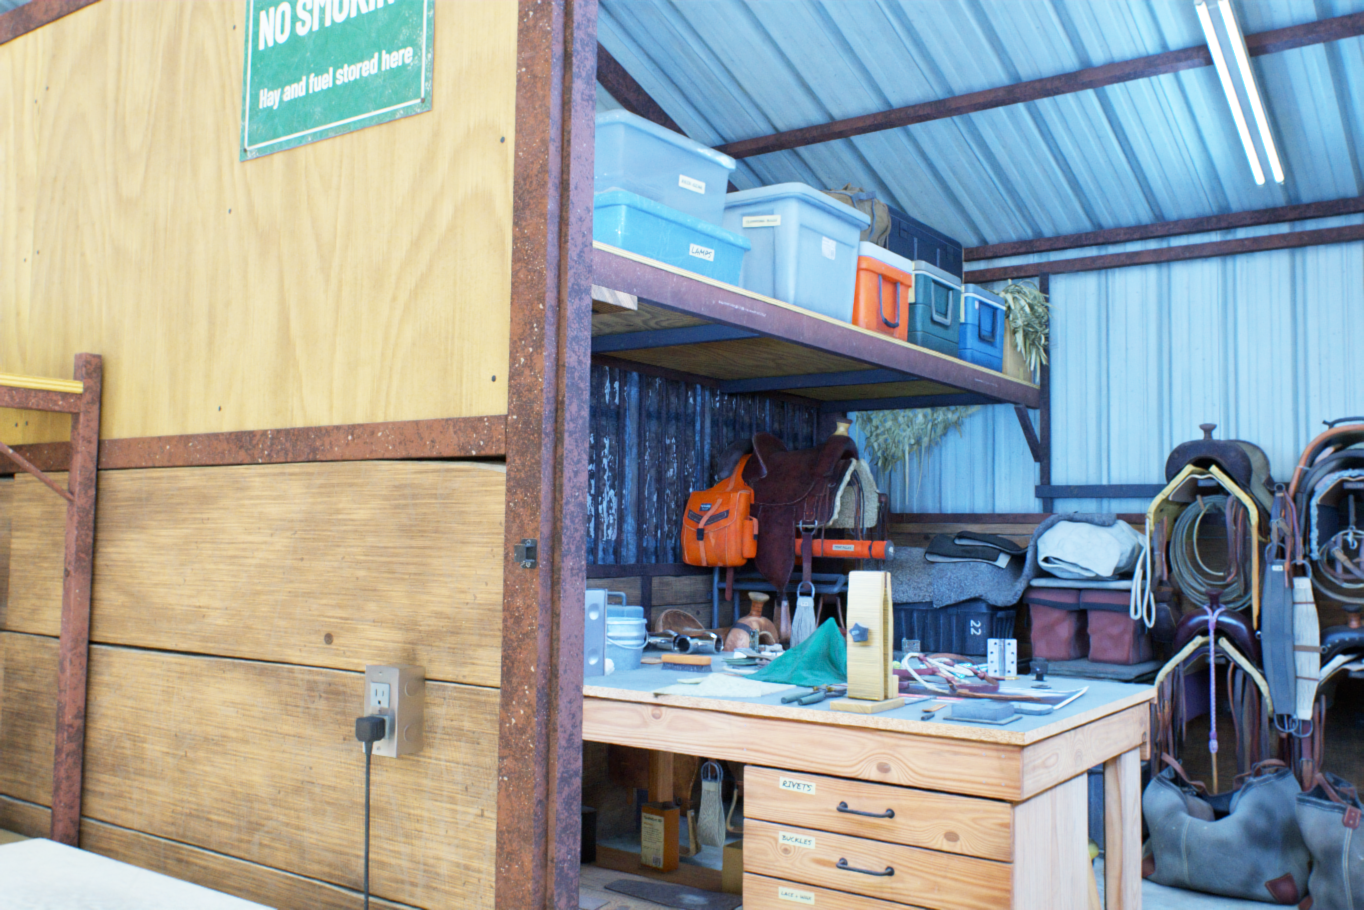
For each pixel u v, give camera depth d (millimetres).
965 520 6534
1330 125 5151
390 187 1645
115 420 2003
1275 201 5712
